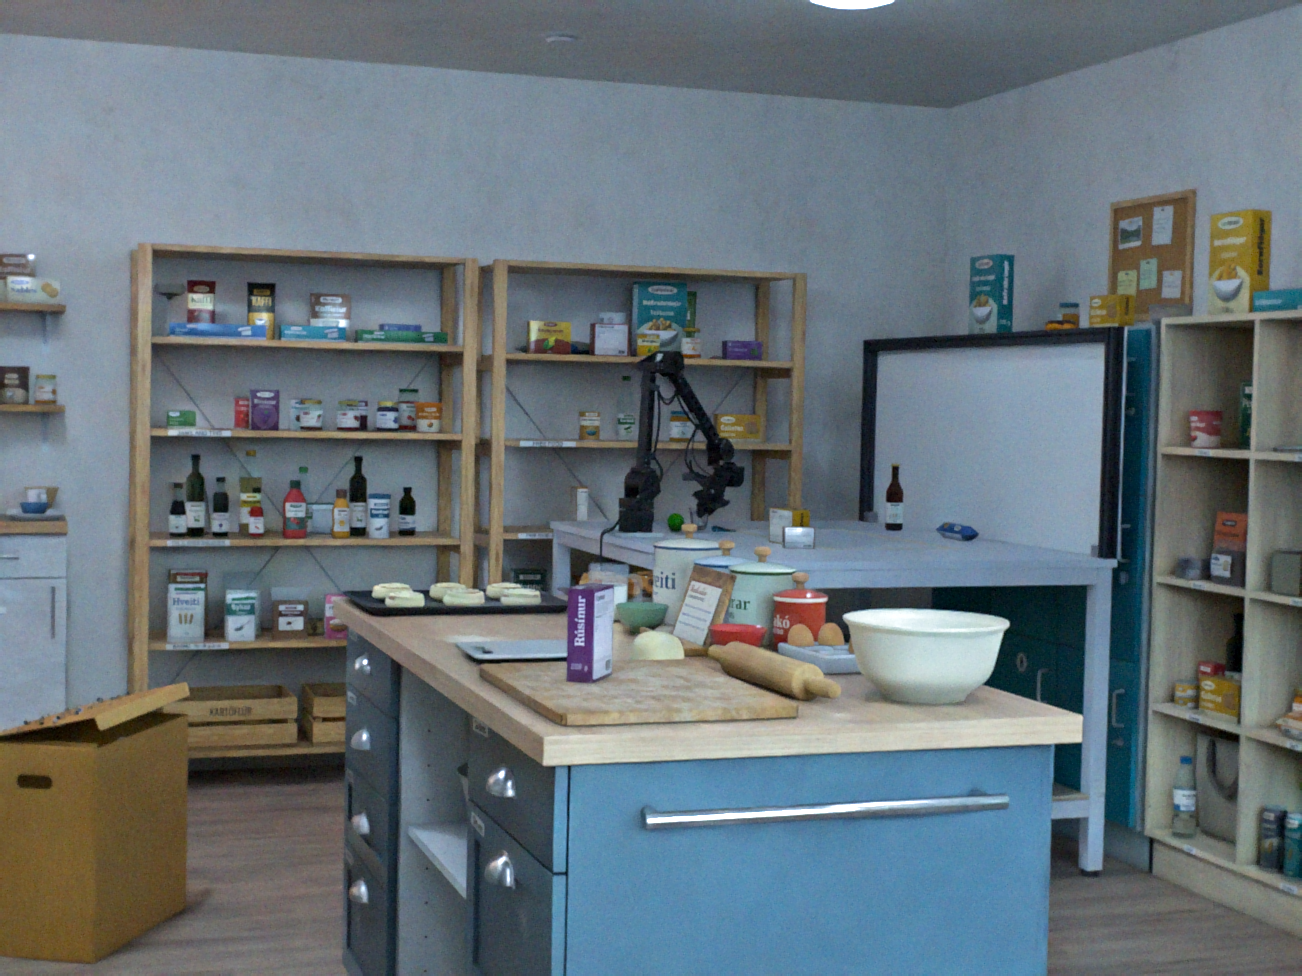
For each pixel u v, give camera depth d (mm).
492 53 6354
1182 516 5277
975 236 7110
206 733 6148
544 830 2427
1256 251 5052
